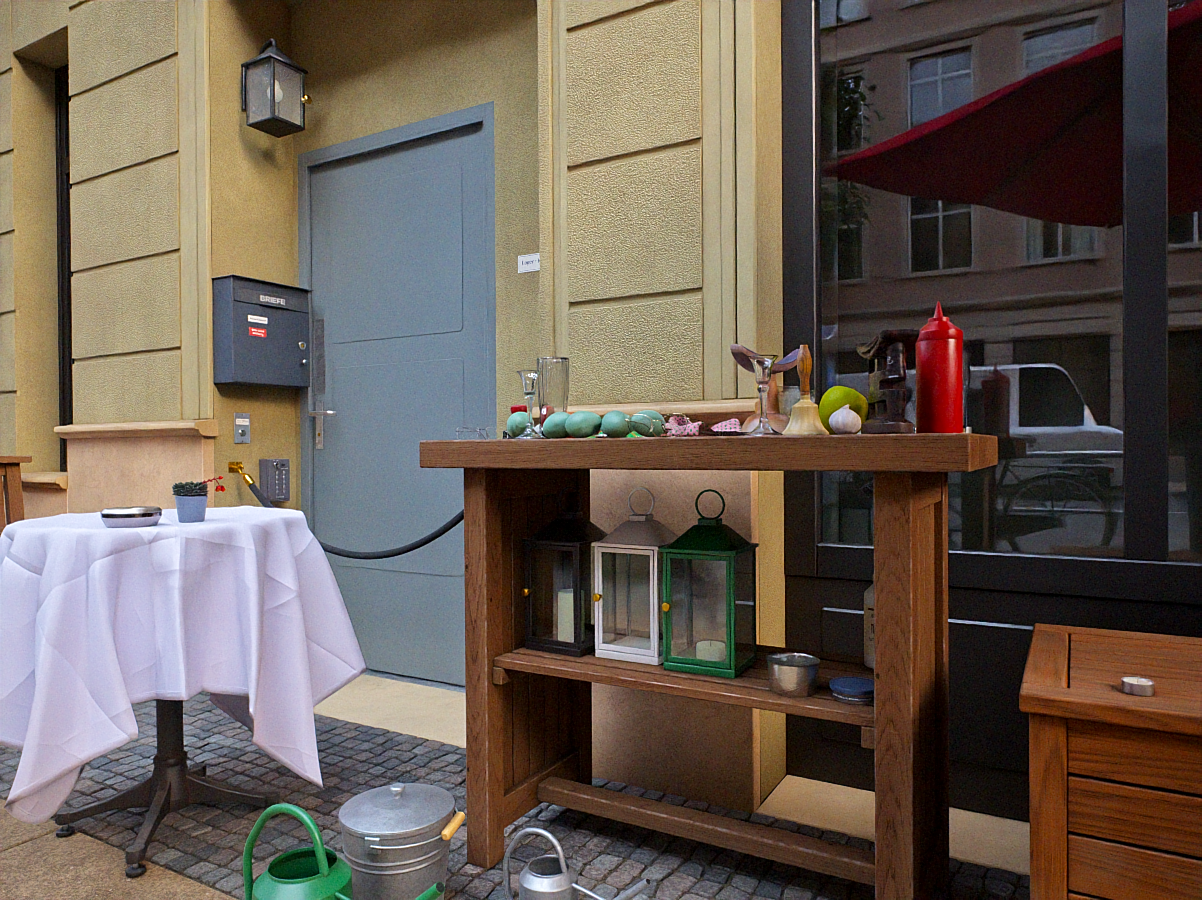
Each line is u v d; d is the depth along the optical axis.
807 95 2.178
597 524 2.229
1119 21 3.128
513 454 1.647
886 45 3.557
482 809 1.747
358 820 1.521
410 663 3.187
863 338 3.619
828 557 2.163
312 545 1.978
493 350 2.937
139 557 1.677
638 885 1.395
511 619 1.859
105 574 1.634
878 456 1.290
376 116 3.213
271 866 1.405
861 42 3.609
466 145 3.020
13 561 1.671
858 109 3.619
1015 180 3.311
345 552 2.949
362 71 3.248
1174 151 3.045
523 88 2.859
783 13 2.208
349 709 2.826
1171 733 1.054
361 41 3.249
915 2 3.495
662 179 2.150
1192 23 3.014
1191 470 3.030
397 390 3.203
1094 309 3.179
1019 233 3.306
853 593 2.139
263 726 1.884
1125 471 1.834
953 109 3.425
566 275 2.309
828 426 1.535
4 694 1.667
